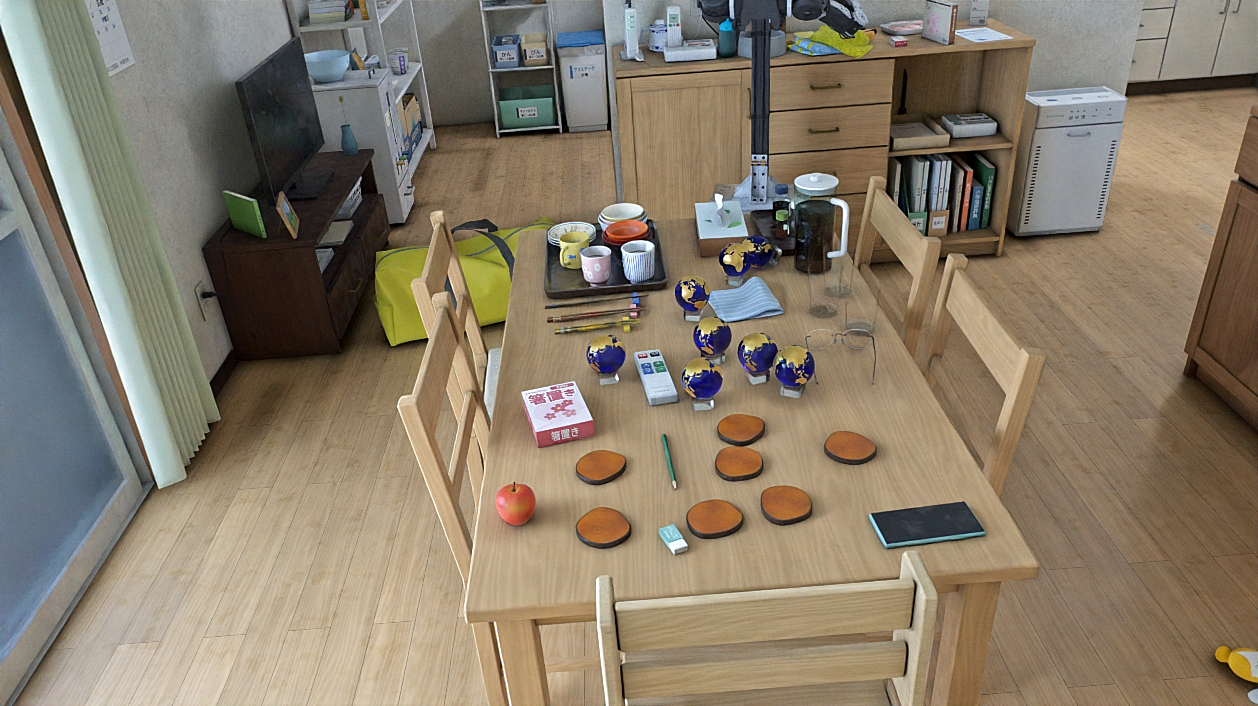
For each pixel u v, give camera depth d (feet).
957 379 10.401
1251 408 9.049
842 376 6.042
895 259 13.126
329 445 10.049
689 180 12.230
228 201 11.295
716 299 7.045
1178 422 9.454
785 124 11.890
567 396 5.811
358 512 9.026
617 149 13.447
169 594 8.200
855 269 7.401
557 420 5.586
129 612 8.038
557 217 15.392
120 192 8.558
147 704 7.161
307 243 11.034
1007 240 13.506
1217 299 9.466
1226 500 8.398
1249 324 9.015
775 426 5.603
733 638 4.135
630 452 5.467
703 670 4.230
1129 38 12.992
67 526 8.248
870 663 4.259
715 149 12.034
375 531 8.765
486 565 4.710
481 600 4.500
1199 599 7.411
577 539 4.837
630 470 5.317
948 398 6.504
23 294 7.887
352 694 7.121
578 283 7.448
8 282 7.705
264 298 11.369
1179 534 8.059
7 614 7.379
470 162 18.194
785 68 11.532
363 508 9.075
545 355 6.521
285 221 10.942
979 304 6.053
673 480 5.175
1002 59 12.381
